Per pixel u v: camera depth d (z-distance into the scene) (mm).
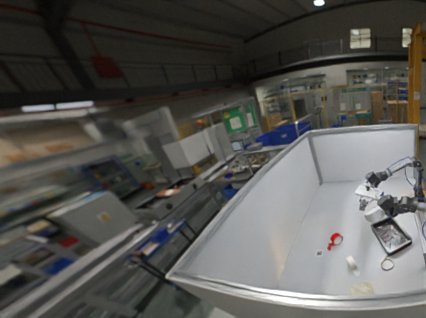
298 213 1195
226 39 5699
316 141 1515
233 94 6948
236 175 2037
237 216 550
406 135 1663
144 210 755
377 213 772
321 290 780
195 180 1529
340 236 1082
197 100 4355
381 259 1018
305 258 949
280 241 887
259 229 702
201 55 4356
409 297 321
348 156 1667
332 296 298
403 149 1738
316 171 1650
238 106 1962
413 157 1269
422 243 1111
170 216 1025
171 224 880
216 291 215
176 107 3290
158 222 849
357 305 289
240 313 318
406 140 1691
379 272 935
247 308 278
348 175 1780
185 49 3347
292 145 1116
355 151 1654
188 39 3312
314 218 1285
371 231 1222
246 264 540
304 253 981
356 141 1601
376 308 288
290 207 1083
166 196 1216
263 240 719
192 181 1467
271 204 852
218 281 235
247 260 555
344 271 914
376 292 820
